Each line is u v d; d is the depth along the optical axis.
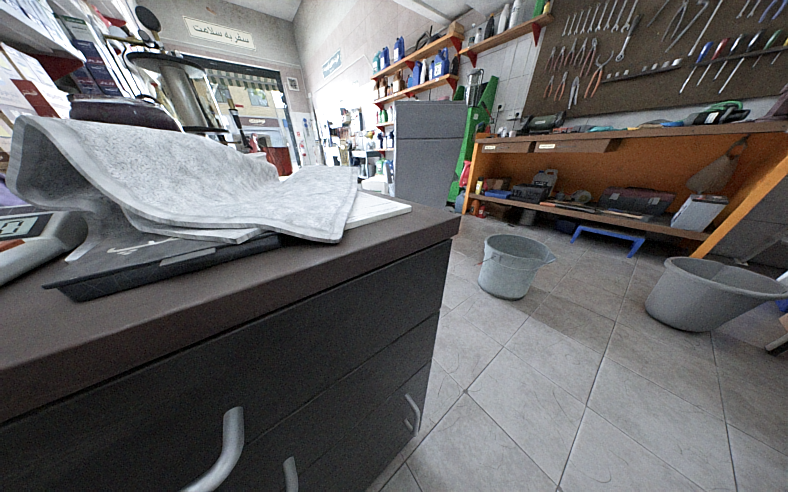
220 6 4.918
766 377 0.701
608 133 1.326
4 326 0.082
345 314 0.162
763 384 0.681
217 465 0.108
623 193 1.589
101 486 0.102
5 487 0.080
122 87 1.171
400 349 0.255
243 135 1.116
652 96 1.449
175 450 0.119
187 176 0.164
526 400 0.652
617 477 0.497
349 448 0.287
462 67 2.457
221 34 5.098
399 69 2.995
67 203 0.132
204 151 0.184
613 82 1.567
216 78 6.542
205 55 5.084
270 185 0.302
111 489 0.106
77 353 0.075
